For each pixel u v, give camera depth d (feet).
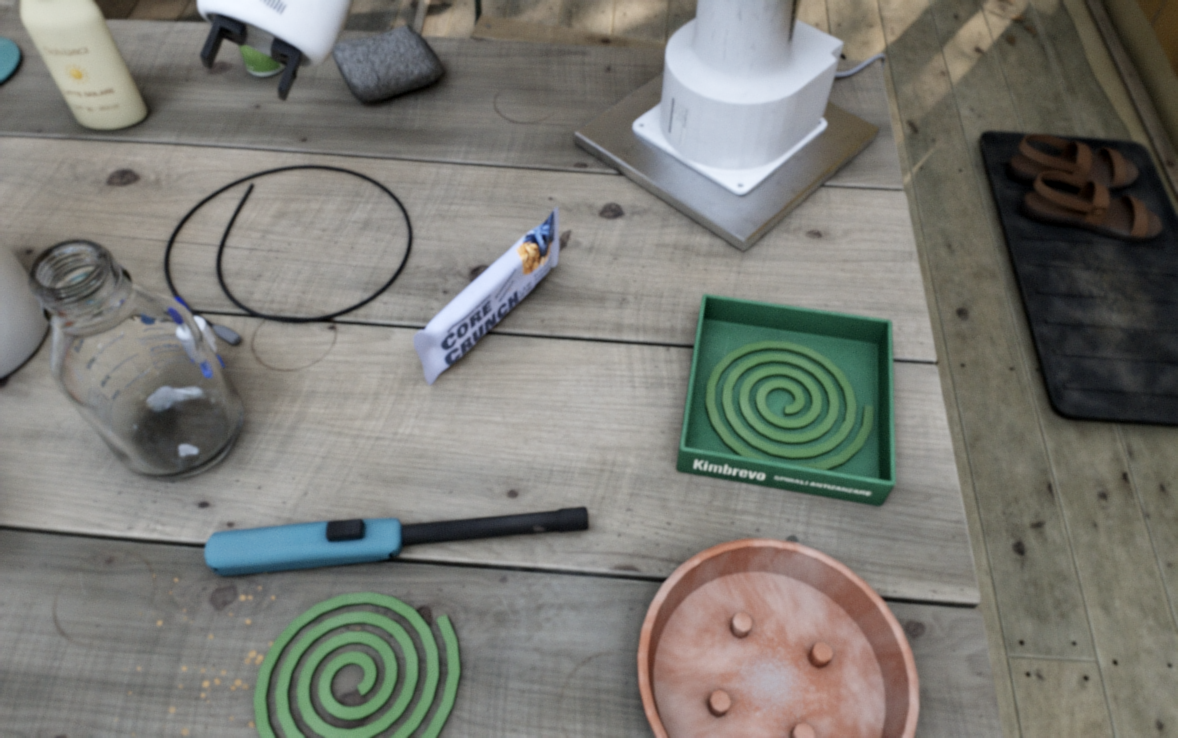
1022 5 7.463
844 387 2.047
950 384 5.100
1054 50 7.080
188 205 2.415
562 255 2.325
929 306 5.448
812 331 2.144
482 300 2.018
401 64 2.591
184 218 2.371
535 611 1.746
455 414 2.021
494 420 2.012
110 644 1.698
